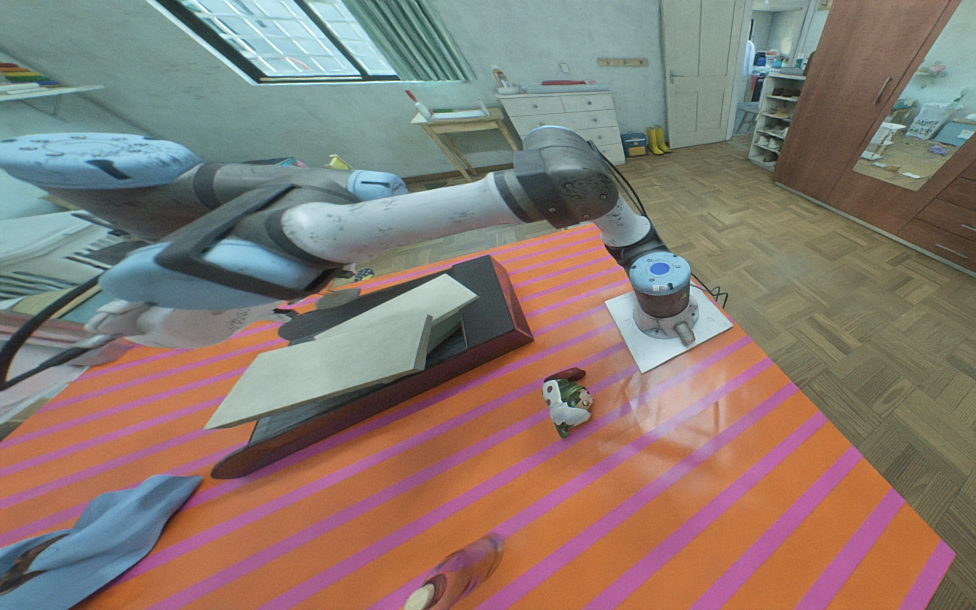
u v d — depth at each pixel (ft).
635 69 8.626
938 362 3.651
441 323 1.535
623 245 1.332
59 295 2.887
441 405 1.250
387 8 5.297
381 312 1.374
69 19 4.160
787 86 8.064
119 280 0.428
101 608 0.789
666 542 0.919
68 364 1.323
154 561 0.862
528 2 6.389
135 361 1.387
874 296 4.617
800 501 1.009
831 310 4.347
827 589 0.845
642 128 10.301
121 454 1.079
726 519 0.967
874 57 4.644
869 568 0.882
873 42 4.561
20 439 1.112
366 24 5.394
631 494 1.015
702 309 1.707
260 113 5.698
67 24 4.179
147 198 0.603
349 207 0.591
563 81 7.155
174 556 0.871
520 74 7.314
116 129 4.831
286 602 0.805
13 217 3.518
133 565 0.855
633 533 0.934
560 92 6.933
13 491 0.986
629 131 10.131
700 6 7.787
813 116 6.086
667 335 1.481
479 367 1.400
